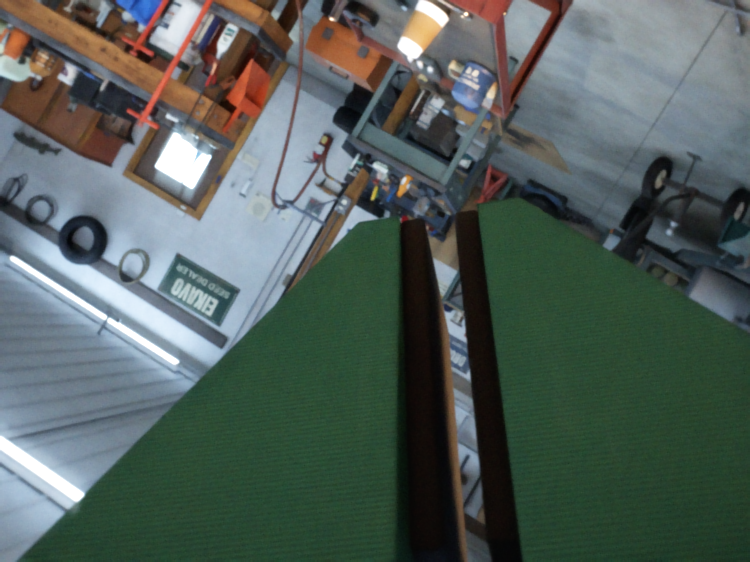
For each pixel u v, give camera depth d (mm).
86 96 5859
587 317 61
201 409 61
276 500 53
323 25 6030
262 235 10722
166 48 5587
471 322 66
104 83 5583
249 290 10677
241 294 10688
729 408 52
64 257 10905
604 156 6357
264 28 5494
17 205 11292
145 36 5492
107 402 8021
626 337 58
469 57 2014
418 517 54
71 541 53
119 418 7799
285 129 10815
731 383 53
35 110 10434
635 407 53
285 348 64
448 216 9749
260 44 5675
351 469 54
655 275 6131
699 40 3524
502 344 60
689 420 51
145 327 10842
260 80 5827
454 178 5404
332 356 63
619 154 6054
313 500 52
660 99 4476
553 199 8997
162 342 10787
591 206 8718
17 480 5705
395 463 53
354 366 61
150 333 10824
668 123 4784
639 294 62
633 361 56
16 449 5840
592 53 4376
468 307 67
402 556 50
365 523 50
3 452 5795
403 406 60
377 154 5275
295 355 64
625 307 61
